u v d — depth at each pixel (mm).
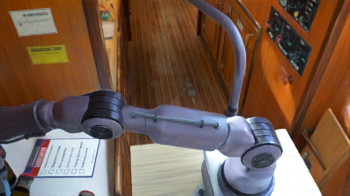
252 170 564
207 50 2958
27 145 964
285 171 872
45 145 959
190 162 898
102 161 918
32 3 817
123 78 1527
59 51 934
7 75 966
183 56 2941
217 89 2552
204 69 2775
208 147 513
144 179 852
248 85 1914
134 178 855
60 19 863
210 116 504
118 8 1778
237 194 601
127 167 1238
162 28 3381
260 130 533
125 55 2009
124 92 1446
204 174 735
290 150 932
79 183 857
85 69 998
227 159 630
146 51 3010
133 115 466
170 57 2927
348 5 968
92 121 442
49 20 859
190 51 3011
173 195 814
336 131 1195
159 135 482
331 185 1341
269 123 557
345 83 1186
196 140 493
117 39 1500
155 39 3193
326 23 1063
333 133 1216
